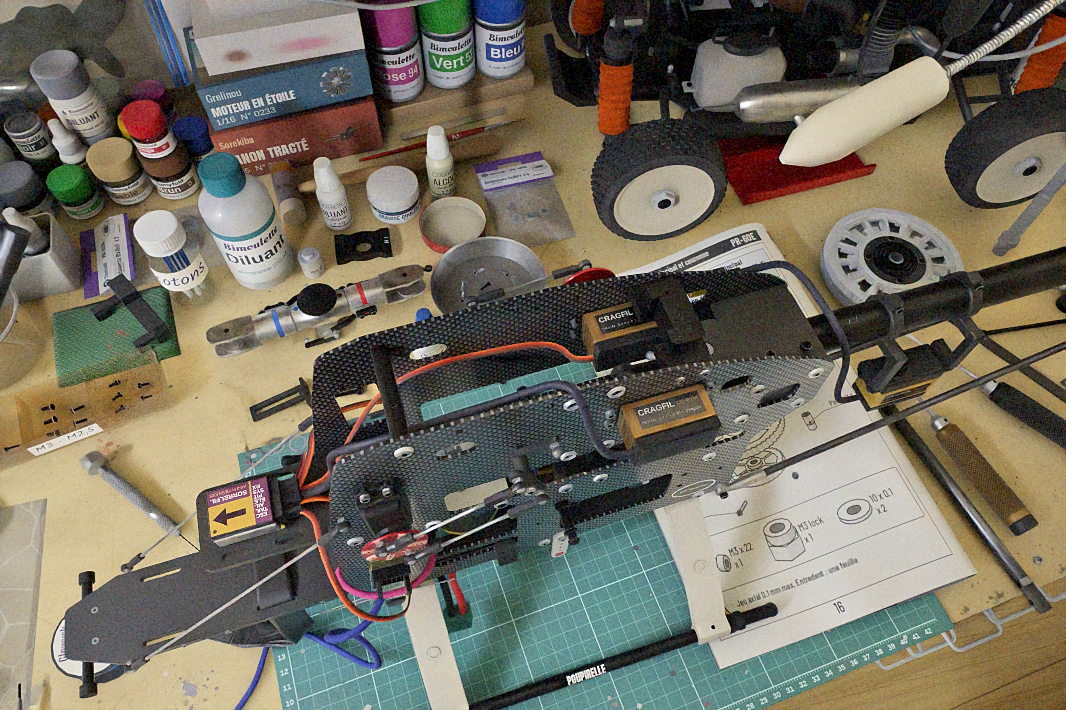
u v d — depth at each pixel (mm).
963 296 420
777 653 527
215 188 586
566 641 528
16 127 679
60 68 655
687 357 345
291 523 388
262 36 646
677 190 639
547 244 713
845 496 563
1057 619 1274
